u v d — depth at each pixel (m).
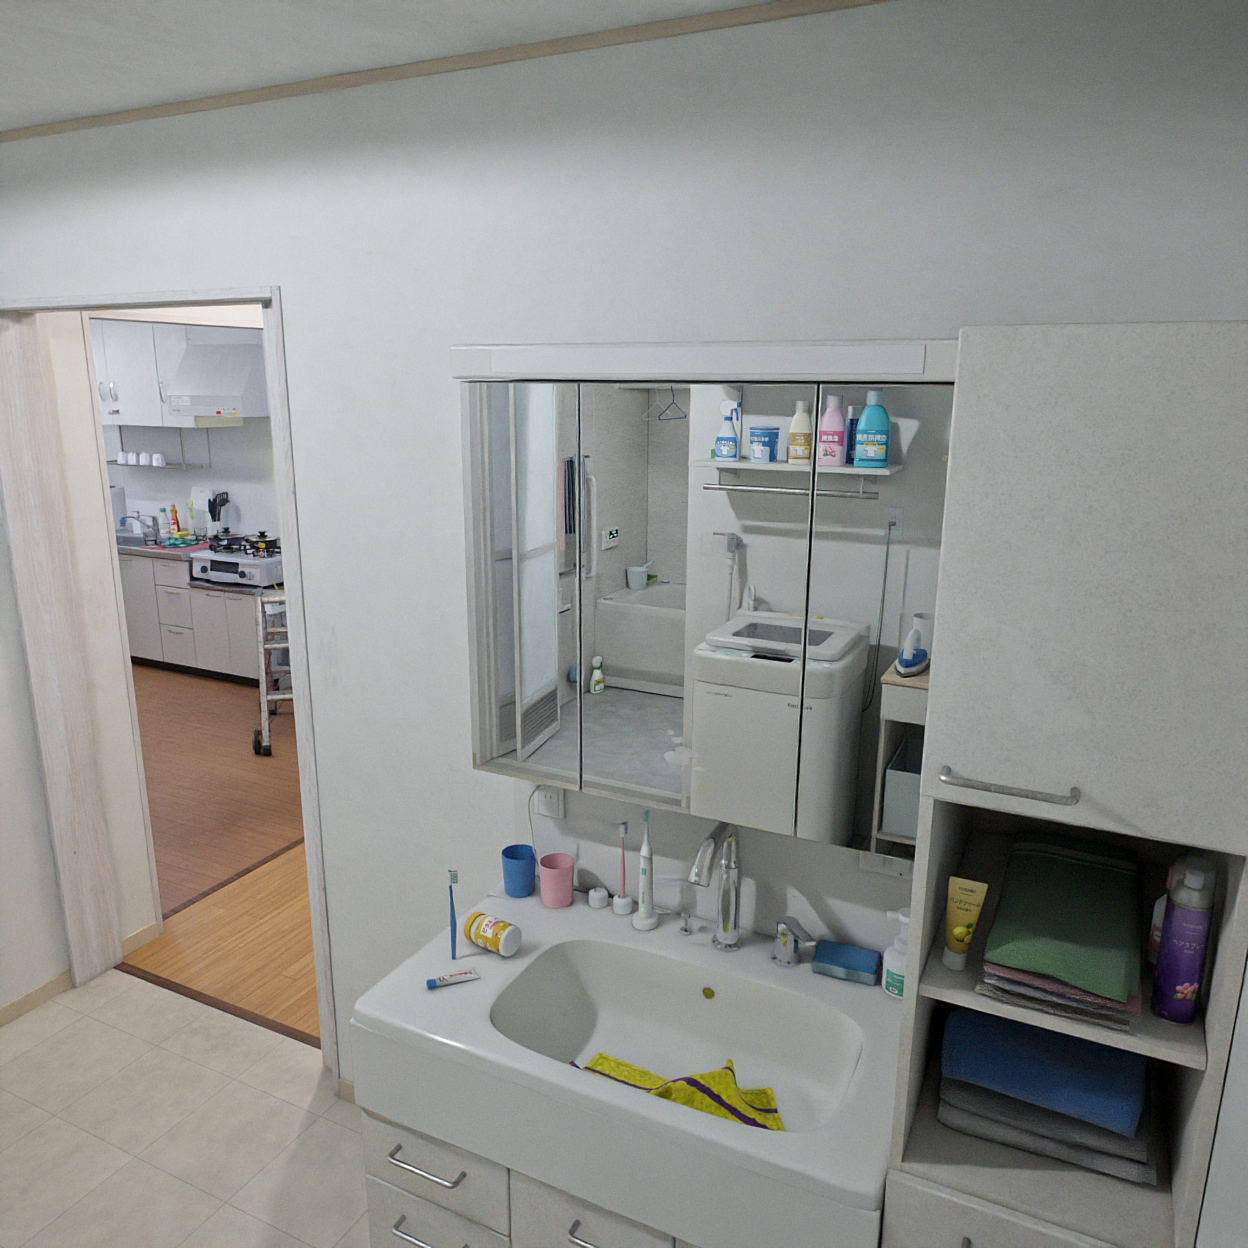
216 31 1.656
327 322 2.044
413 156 1.868
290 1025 2.853
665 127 1.642
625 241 1.716
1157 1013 1.163
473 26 1.626
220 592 5.845
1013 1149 1.306
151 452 6.620
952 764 1.119
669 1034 1.818
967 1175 1.263
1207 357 0.926
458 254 1.871
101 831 3.033
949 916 1.252
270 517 6.261
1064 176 1.402
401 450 2.031
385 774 2.251
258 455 6.192
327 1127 2.466
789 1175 1.328
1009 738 1.084
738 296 1.649
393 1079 1.645
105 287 2.313
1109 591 1.007
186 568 5.933
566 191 1.745
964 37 1.420
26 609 2.740
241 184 2.067
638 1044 1.815
